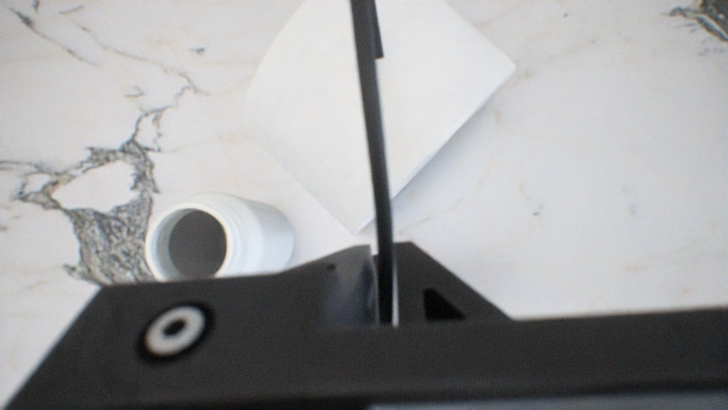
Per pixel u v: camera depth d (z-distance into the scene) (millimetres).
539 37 245
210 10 252
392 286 88
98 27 253
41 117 250
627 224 236
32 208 246
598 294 234
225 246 240
